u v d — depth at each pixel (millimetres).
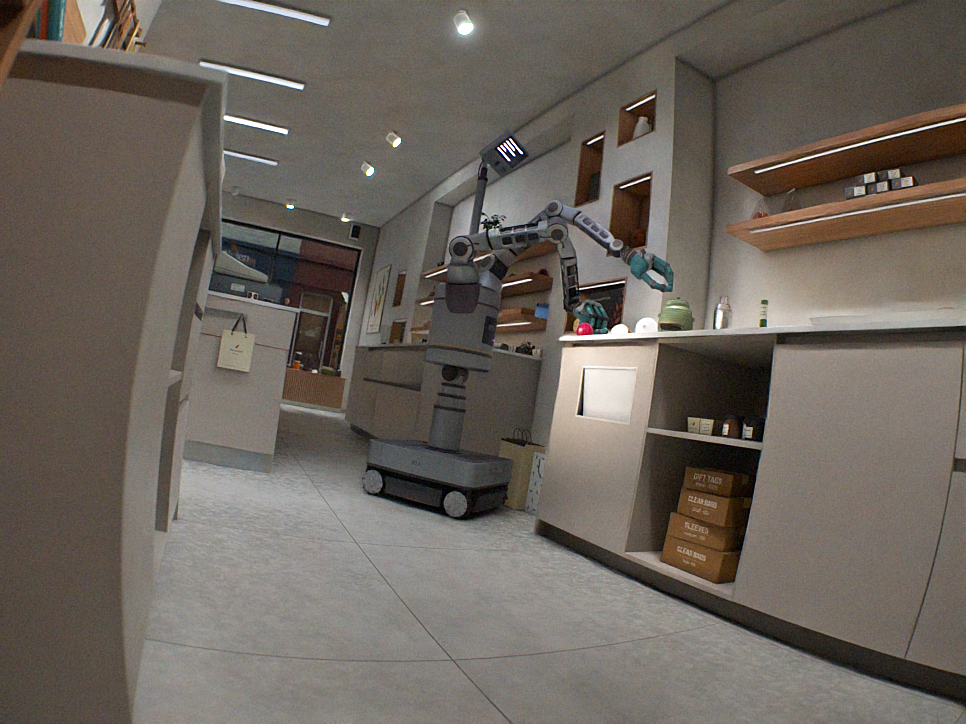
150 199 568
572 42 3538
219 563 1404
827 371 1381
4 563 463
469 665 1117
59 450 513
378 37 3799
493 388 3855
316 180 7302
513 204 5445
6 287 486
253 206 8418
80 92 521
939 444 1011
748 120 2982
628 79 3579
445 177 6610
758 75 2919
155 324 661
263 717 739
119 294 552
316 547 1790
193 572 1281
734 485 1708
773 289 2695
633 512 2013
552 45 3621
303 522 2066
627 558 1972
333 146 6060
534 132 4761
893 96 2034
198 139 655
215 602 1144
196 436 2697
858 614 1089
